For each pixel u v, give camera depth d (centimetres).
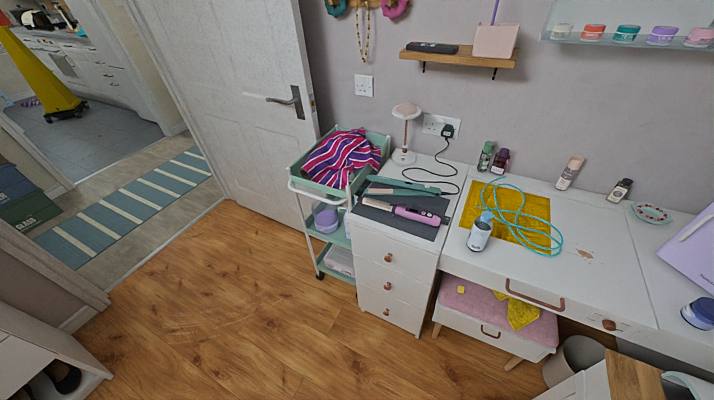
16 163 205.3
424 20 88.3
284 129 127.7
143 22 133.0
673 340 63.6
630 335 68.6
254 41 104.3
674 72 69.7
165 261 173.6
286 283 157.6
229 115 142.5
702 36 56.6
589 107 82.4
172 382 122.8
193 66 132.1
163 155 272.0
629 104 77.7
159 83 276.6
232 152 165.3
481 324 97.8
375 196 98.5
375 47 101.0
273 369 124.7
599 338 127.8
